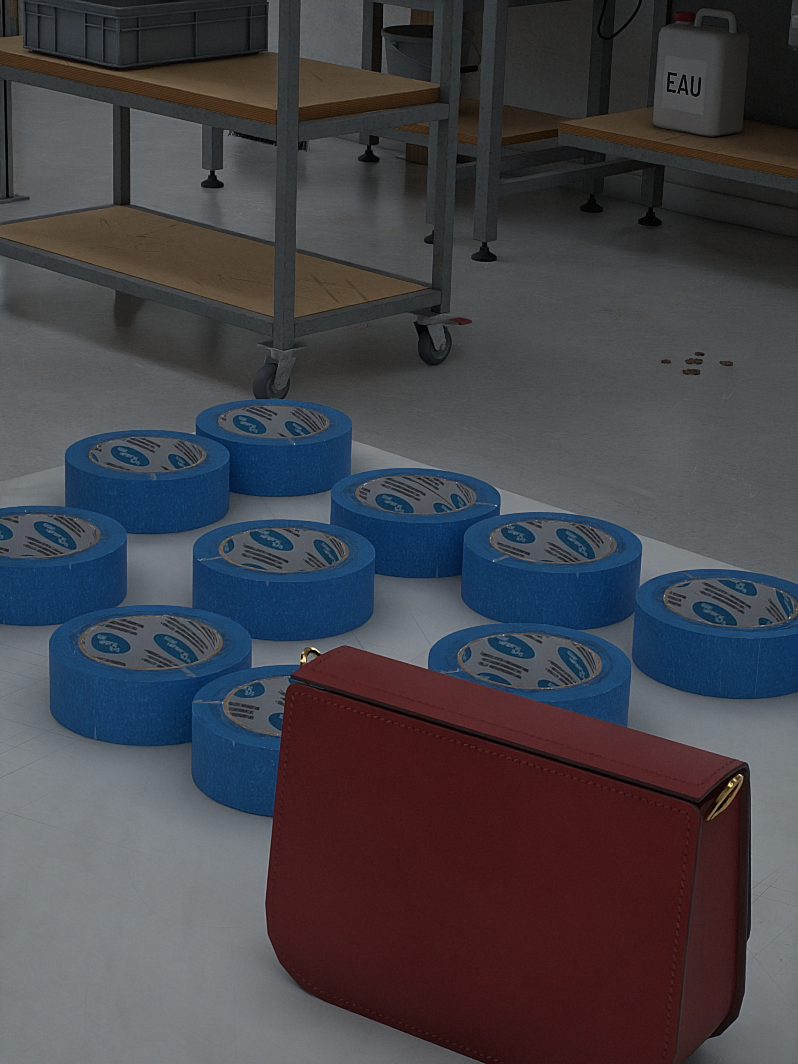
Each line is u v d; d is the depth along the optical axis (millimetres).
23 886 1184
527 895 1017
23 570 1484
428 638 1500
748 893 1031
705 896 1008
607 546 1573
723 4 5860
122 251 4997
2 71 4905
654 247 5912
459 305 5321
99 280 4838
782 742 1373
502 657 1410
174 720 1337
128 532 1658
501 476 4222
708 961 1019
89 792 1283
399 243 5859
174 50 4797
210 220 6021
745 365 4945
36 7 4832
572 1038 1019
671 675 1439
